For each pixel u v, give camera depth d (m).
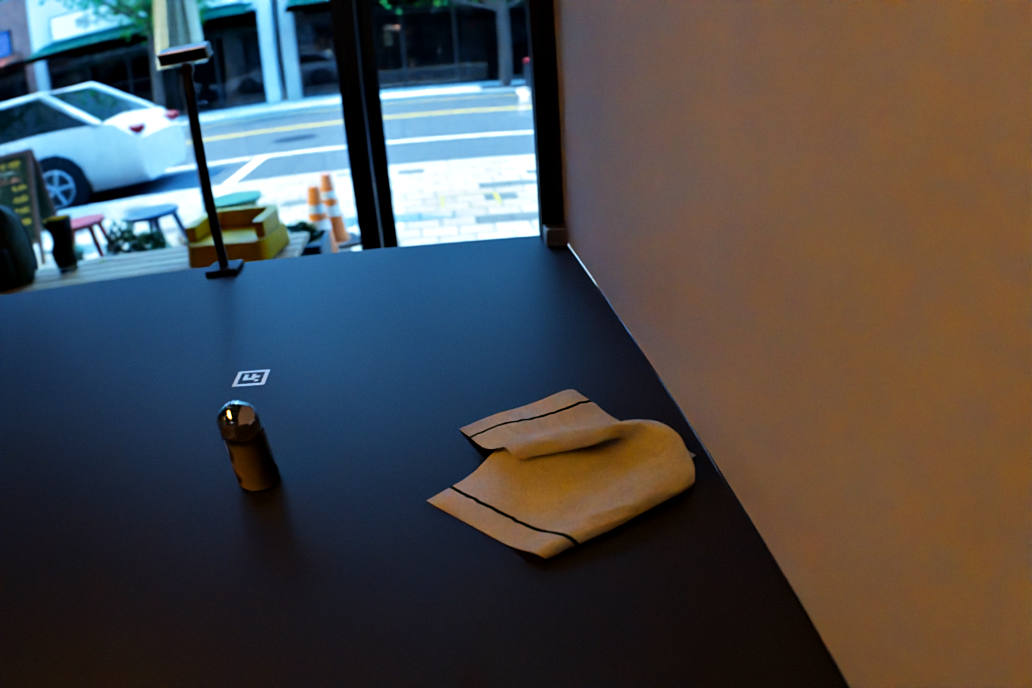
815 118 0.370
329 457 0.664
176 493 0.610
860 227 0.347
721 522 0.547
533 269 1.125
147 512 0.582
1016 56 0.201
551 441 0.608
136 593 0.482
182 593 0.486
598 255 1.011
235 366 0.856
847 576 0.386
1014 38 0.198
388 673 0.419
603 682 0.405
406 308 1.001
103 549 0.530
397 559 0.528
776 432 0.487
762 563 0.497
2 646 0.408
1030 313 0.226
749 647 0.420
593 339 0.878
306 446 0.683
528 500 0.586
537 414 0.709
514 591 0.491
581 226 1.104
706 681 0.397
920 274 0.299
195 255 2.260
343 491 0.613
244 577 0.507
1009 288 0.237
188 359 0.881
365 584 0.502
